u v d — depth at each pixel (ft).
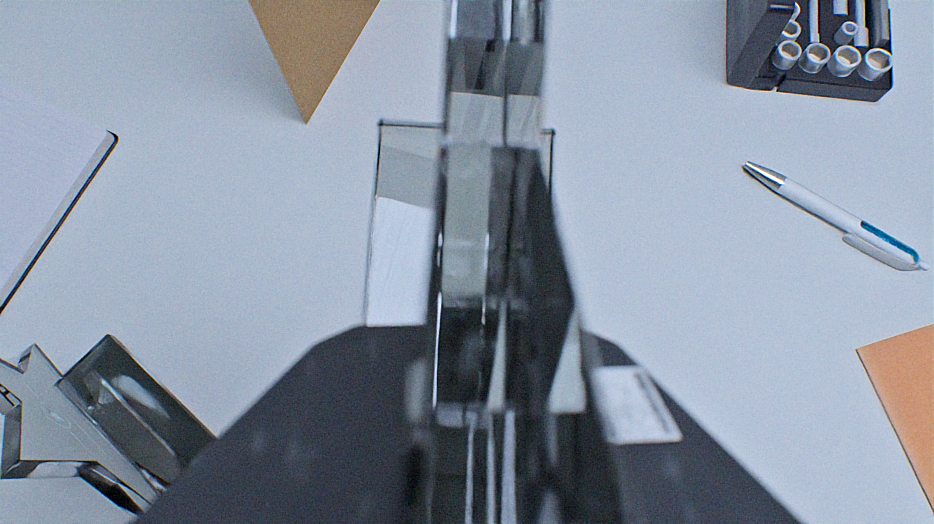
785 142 1.690
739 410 1.506
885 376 1.511
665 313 1.571
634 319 1.567
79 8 1.829
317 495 0.228
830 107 1.715
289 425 0.260
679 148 1.689
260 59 1.777
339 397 0.275
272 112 1.732
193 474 0.237
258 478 0.235
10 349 1.567
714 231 1.626
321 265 1.614
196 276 1.611
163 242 1.636
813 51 1.682
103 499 1.470
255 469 0.239
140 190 1.676
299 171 1.685
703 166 1.674
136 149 1.708
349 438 0.253
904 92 1.725
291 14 1.443
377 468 0.239
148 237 1.640
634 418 0.262
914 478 1.461
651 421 0.260
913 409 1.490
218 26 1.807
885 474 1.464
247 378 1.541
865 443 1.483
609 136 1.701
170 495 0.229
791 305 1.572
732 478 0.235
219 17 1.815
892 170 1.664
